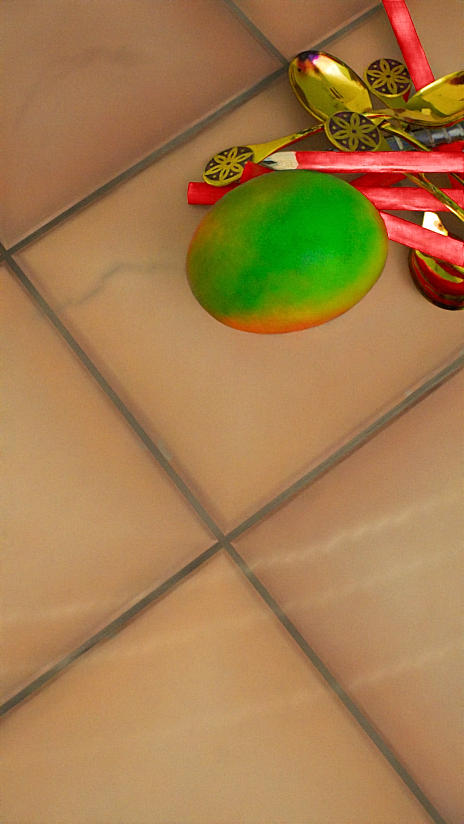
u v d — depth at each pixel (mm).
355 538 393
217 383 411
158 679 377
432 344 416
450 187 437
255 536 393
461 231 431
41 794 366
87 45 457
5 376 412
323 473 400
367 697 376
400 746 371
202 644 381
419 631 383
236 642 381
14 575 388
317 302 350
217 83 451
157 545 392
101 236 430
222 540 393
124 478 400
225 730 372
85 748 370
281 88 451
